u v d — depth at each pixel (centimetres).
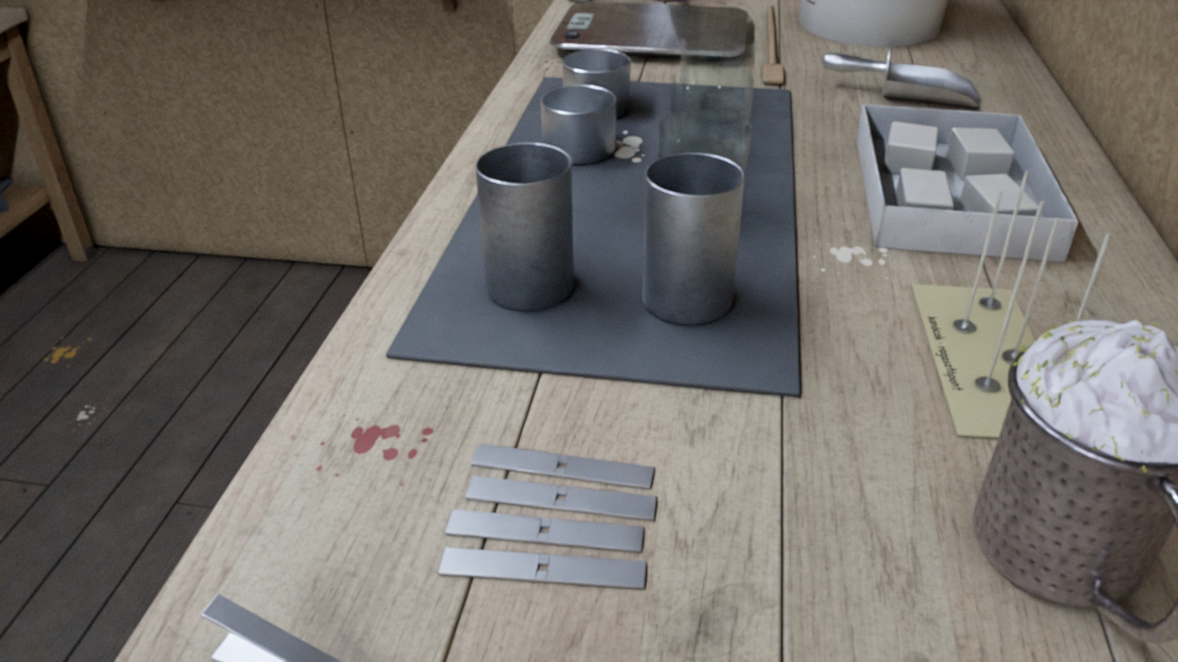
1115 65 83.8
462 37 200.1
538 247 60.2
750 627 42.6
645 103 92.8
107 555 162.4
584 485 50.2
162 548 163.8
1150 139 75.4
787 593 44.2
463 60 203.1
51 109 227.5
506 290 62.3
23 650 146.1
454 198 77.4
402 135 216.2
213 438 187.6
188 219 240.3
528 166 63.3
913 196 71.1
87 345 214.0
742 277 66.3
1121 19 83.1
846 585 44.5
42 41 216.8
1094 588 41.9
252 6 203.5
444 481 50.5
